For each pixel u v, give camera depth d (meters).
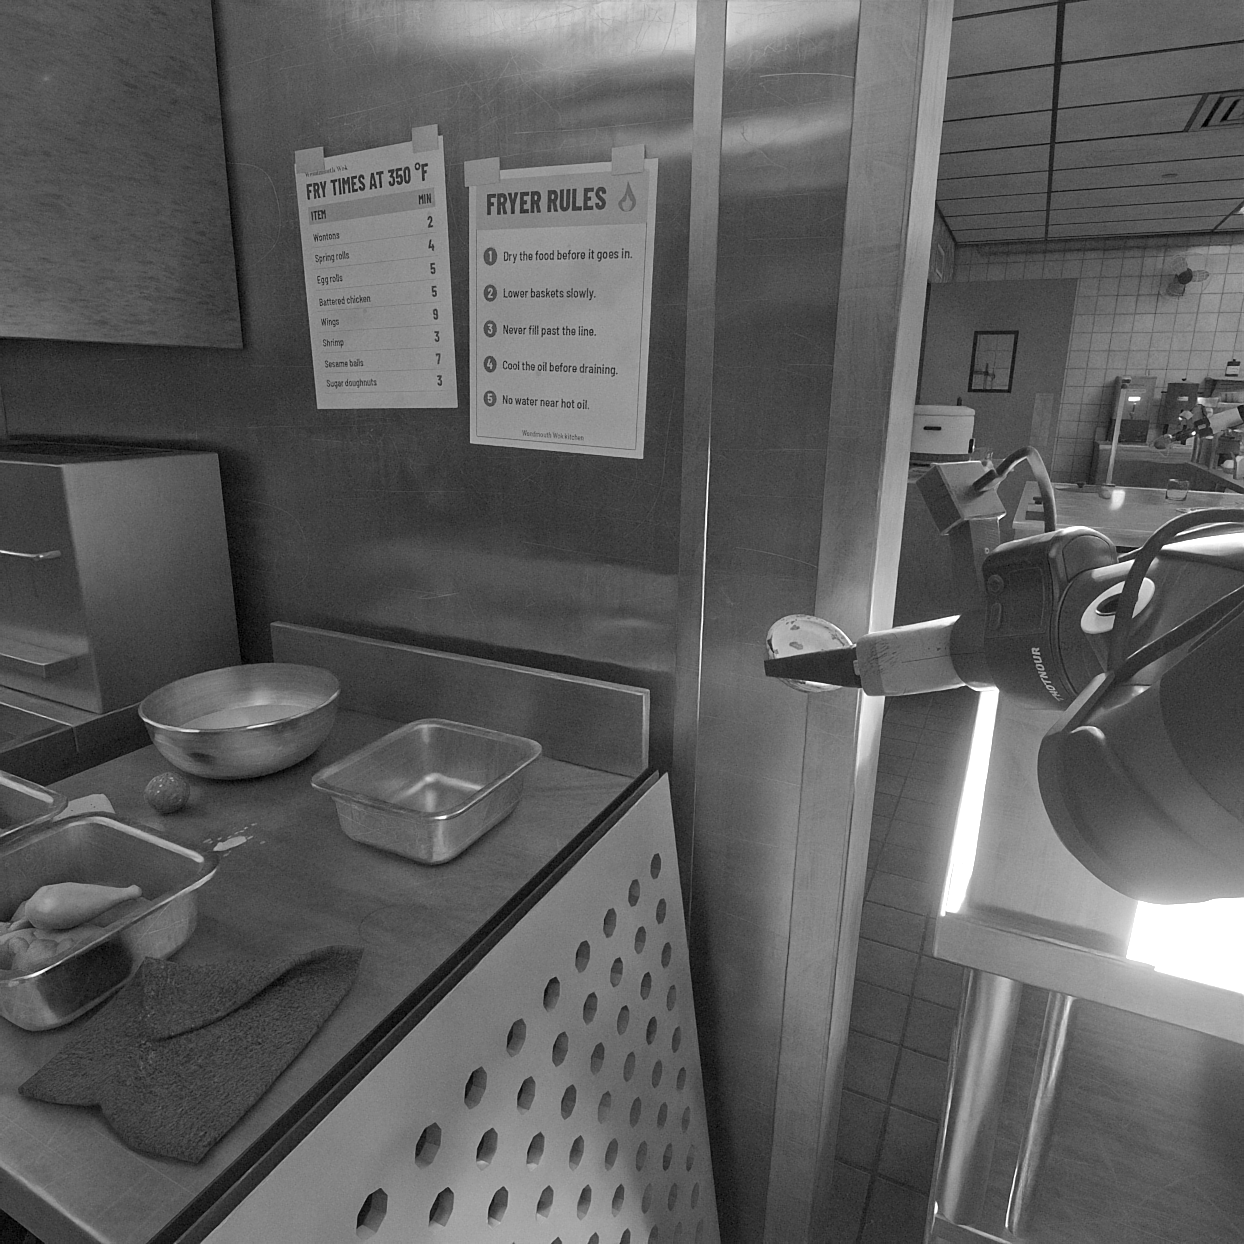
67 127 0.824
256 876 0.698
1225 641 0.247
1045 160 4.688
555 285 0.838
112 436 1.212
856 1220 1.305
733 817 0.891
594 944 0.710
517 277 0.855
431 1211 0.536
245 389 1.069
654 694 0.900
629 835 0.783
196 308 0.978
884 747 3.068
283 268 0.994
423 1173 0.510
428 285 0.906
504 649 0.977
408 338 0.934
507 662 0.980
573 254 0.821
